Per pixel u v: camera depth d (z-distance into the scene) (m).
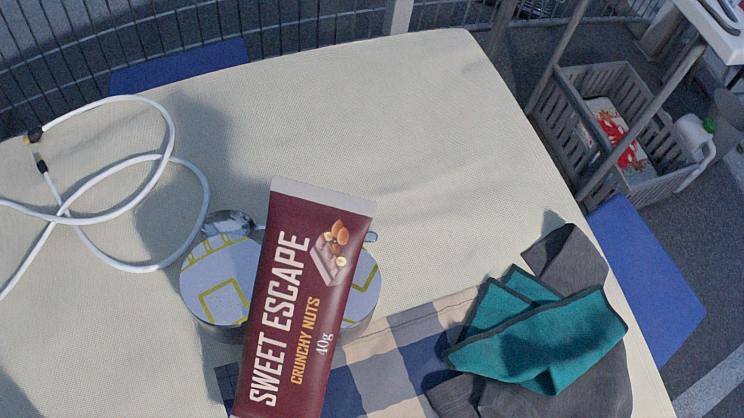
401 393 0.322
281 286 0.257
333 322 0.261
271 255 0.255
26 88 1.265
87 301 0.318
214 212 0.356
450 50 0.486
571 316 0.358
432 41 0.489
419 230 0.383
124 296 0.326
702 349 1.138
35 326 0.300
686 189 1.401
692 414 1.044
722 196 1.419
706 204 1.387
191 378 0.307
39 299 0.311
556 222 0.404
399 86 0.452
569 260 0.375
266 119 0.415
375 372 0.327
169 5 1.498
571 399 0.318
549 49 1.610
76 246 0.337
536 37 1.632
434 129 0.432
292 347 0.262
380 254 0.370
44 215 0.331
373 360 0.331
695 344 1.143
